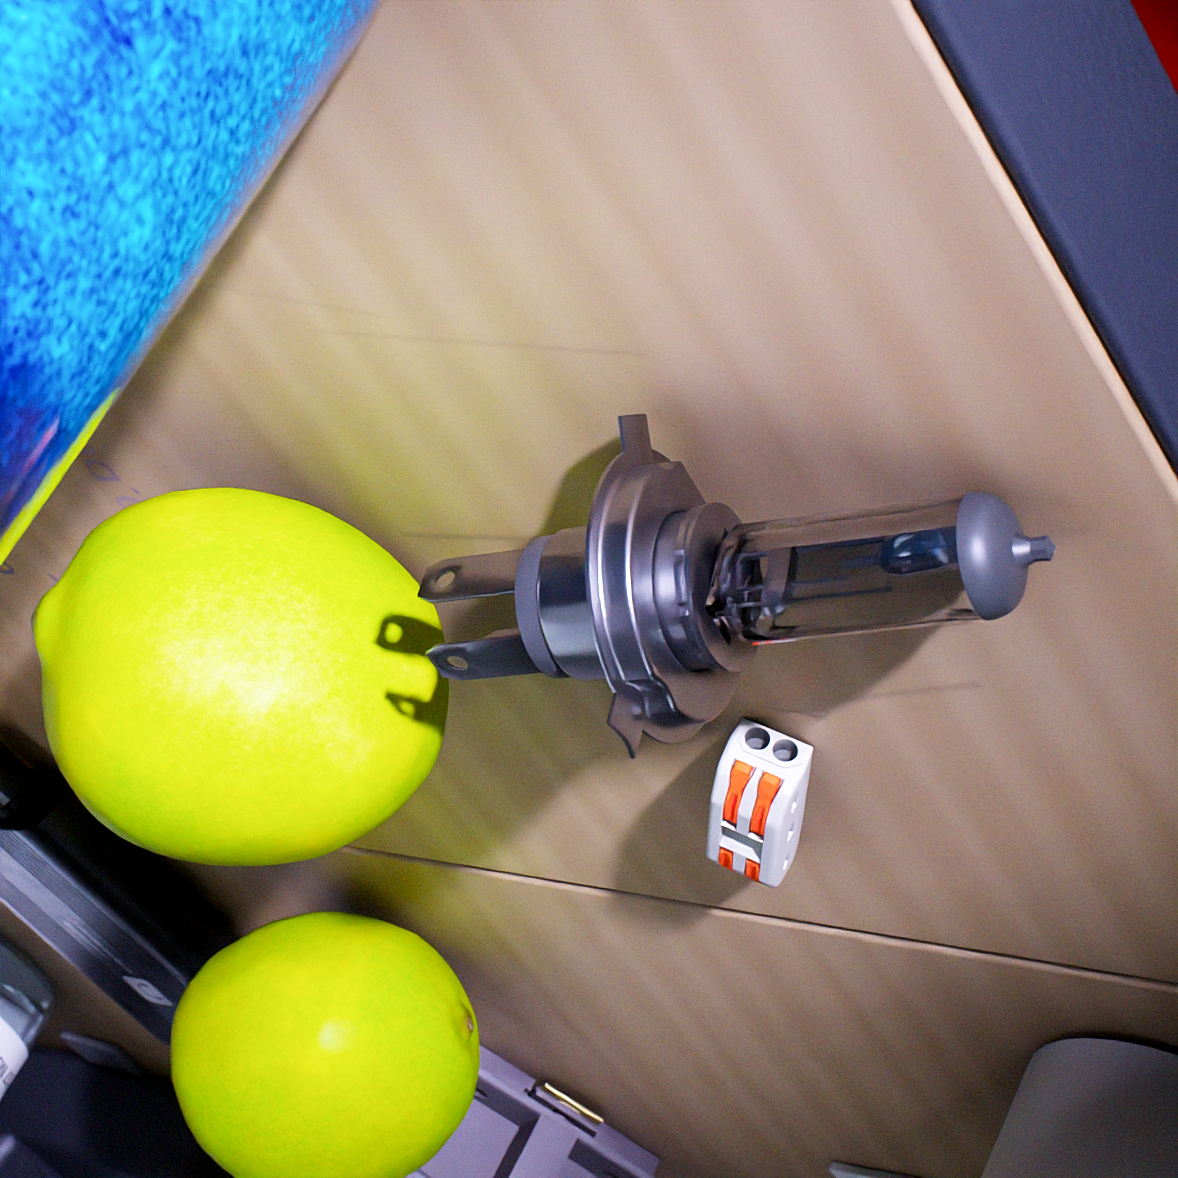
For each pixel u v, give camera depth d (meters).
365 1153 0.550
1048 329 0.302
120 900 0.623
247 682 0.392
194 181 0.259
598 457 0.377
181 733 0.393
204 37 0.254
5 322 0.236
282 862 0.418
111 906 0.624
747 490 0.363
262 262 0.382
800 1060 0.525
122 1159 0.792
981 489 0.334
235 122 0.263
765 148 0.302
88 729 0.400
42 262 0.239
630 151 0.315
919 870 0.430
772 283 0.322
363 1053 0.545
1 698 0.600
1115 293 0.297
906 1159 0.539
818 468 0.350
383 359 0.386
